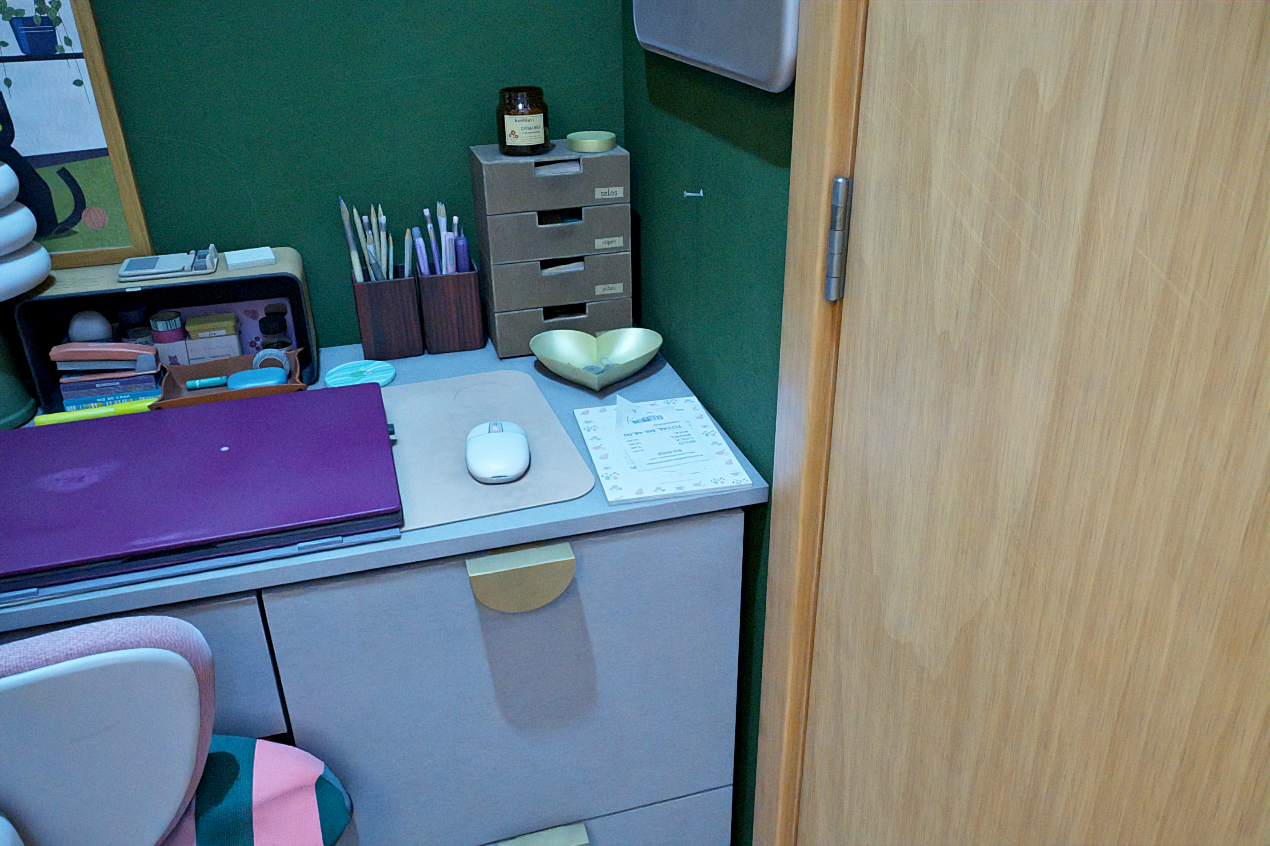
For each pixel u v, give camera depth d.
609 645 0.932
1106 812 0.510
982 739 0.615
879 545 0.713
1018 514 0.548
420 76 1.117
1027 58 0.489
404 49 1.100
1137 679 0.474
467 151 1.167
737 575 0.939
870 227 0.662
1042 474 0.522
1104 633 0.493
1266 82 0.365
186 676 0.695
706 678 0.986
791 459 0.806
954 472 0.604
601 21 1.146
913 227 0.611
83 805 0.693
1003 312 0.536
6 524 0.803
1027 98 0.493
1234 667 0.417
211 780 0.779
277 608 0.816
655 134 1.089
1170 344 0.426
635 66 1.126
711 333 0.999
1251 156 0.375
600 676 0.946
